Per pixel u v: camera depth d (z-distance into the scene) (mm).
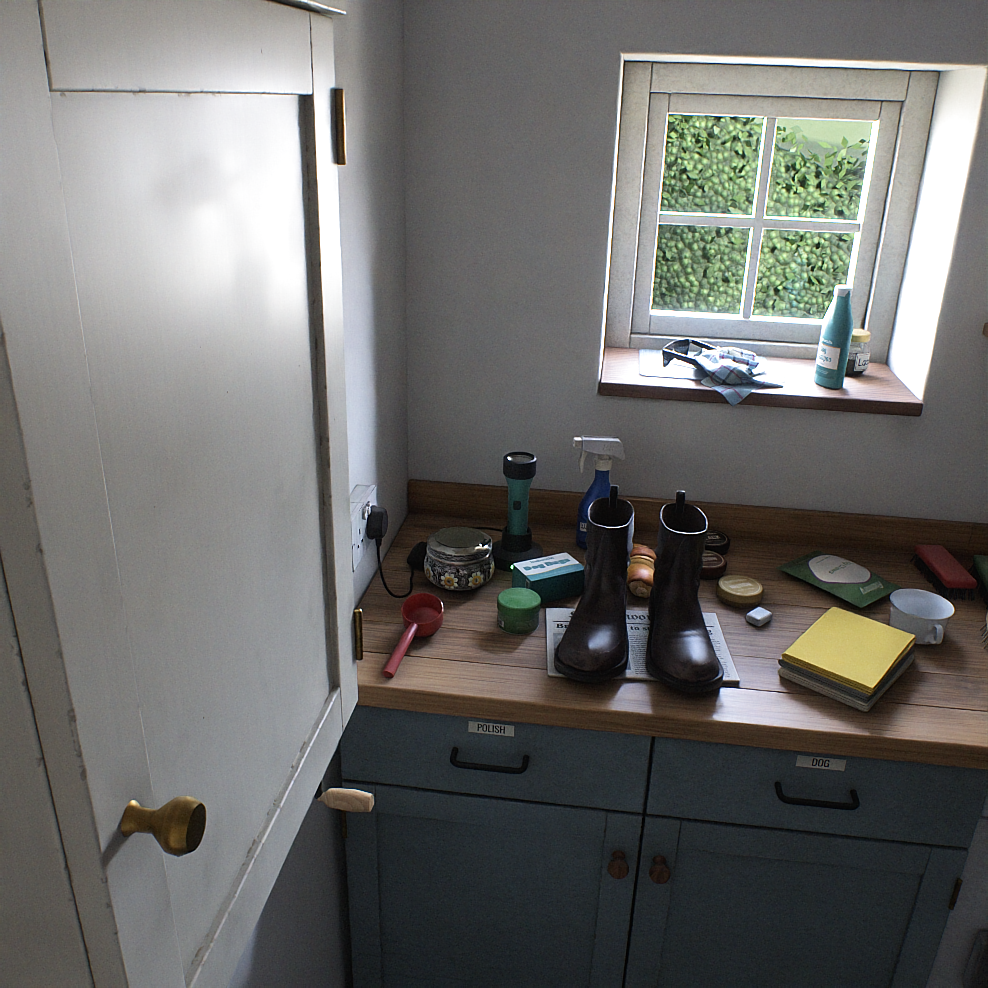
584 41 1558
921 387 1717
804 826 1392
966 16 1465
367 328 1513
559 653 1386
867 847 1391
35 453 368
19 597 388
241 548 610
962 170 1580
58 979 482
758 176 1872
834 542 1824
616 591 1442
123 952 471
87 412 403
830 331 1728
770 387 1757
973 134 1540
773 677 1406
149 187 454
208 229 524
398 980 1656
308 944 1440
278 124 615
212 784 591
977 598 1648
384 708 1413
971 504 1776
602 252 1691
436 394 1841
